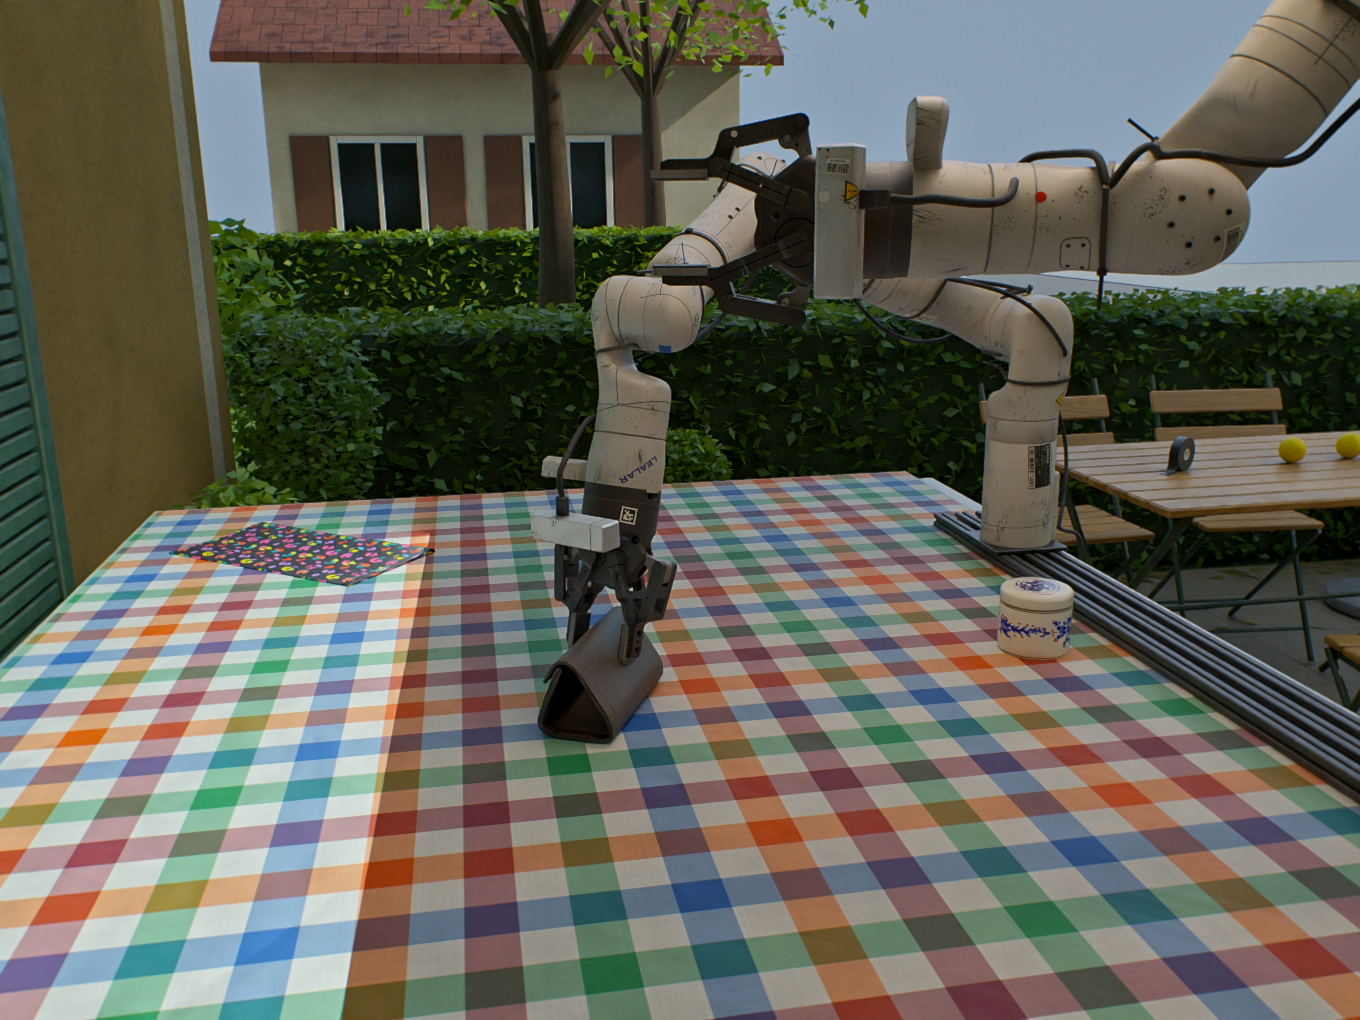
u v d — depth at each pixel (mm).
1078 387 4346
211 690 1186
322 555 1643
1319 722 1036
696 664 1238
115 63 2816
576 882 838
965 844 882
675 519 1820
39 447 2137
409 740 1068
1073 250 724
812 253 763
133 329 2848
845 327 4097
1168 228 699
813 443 4238
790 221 760
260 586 1516
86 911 811
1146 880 832
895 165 739
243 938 778
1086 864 853
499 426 4043
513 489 4098
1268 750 1028
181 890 835
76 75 2539
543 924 790
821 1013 699
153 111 3120
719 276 771
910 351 4189
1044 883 830
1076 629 1327
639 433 1096
